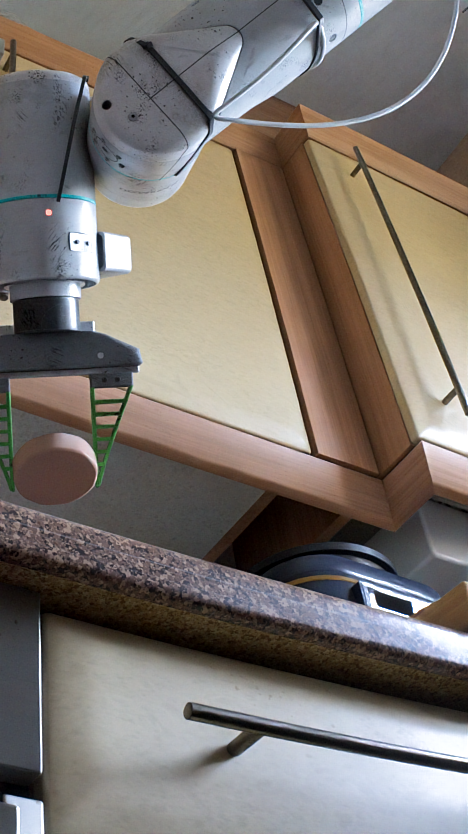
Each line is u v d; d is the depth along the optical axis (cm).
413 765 65.3
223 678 63.7
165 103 83.5
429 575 139.0
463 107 242.5
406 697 71.4
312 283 164.6
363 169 178.6
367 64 235.1
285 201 181.5
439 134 247.1
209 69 84.0
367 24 228.9
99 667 60.0
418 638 69.7
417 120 244.6
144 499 137.4
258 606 65.0
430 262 171.8
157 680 61.2
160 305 140.0
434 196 195.9
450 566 137.9
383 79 237.6
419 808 62.8
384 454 136.8
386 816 61.2
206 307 145.0
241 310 148.8
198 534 142.3
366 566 123.1
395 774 64.0
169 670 62.2
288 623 65.3
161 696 60.4
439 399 140.3
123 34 229.3
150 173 90.0
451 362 141.9
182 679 62.1
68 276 94.1
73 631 61.3
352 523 155.1
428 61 234.8
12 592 60.8
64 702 57.5
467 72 236.7
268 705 63.6
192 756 58.3
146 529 141.2
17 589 61.1
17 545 59.7
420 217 184.0
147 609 63.2
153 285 142.7
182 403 127.8
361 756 63.9
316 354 149.8
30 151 94.7
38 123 95.0
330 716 65.2
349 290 157.8
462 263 178.3
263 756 60.5
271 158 190.9
